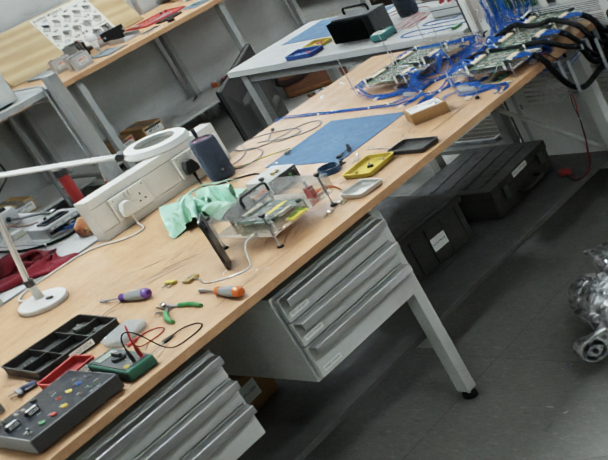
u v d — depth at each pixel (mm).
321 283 2880
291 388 3262
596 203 4258
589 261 3864
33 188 6717
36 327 3004
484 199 3782
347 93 4006
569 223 4185
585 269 3823
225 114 7564
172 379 2574
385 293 3002
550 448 3007
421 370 3605
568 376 3280
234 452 2666
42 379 2615
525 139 4355
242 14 7879
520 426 3142
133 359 2494
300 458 2929
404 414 3408
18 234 3838
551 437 3048
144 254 3224
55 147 6828
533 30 3698
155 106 7343
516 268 4009
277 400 3228
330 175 3265
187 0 7088
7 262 3484
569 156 4086
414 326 3334
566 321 3561
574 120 4174
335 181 3202
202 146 3539
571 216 4233
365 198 2993
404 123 3457
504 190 3791
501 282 3953
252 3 7945
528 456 3009
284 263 2786
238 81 5960
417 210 3686
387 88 3878
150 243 3293
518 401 3255
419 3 4898
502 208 3794
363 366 3227
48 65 6632
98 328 2789
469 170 3990
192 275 2916
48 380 2623
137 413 2495
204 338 2577
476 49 3916
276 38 8089
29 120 6618
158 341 2632
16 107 3392
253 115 5922
